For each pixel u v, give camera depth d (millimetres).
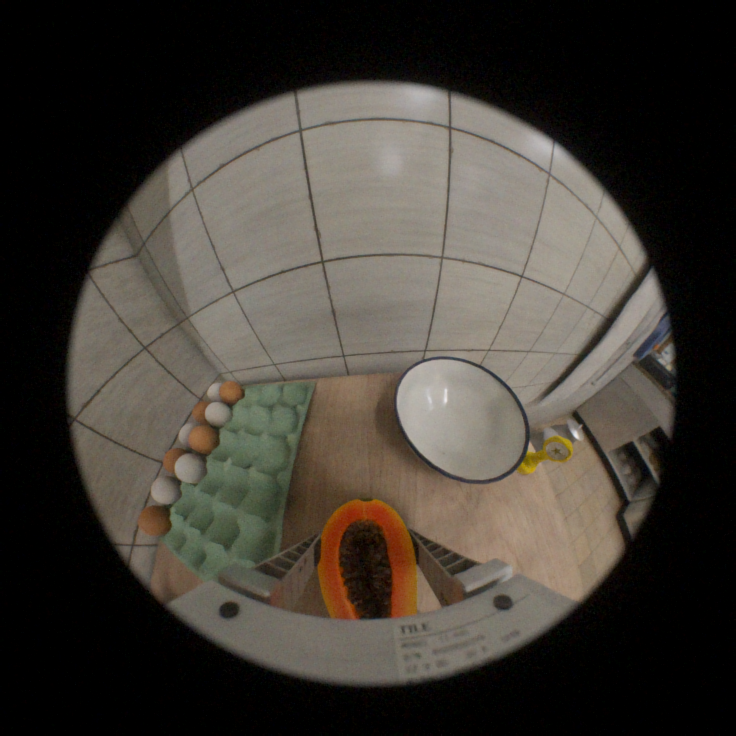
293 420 193
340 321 192
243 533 76
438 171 53
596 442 500
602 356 167
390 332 210
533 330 188
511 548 63
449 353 242
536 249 87
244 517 84
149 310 78
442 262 130
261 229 87
